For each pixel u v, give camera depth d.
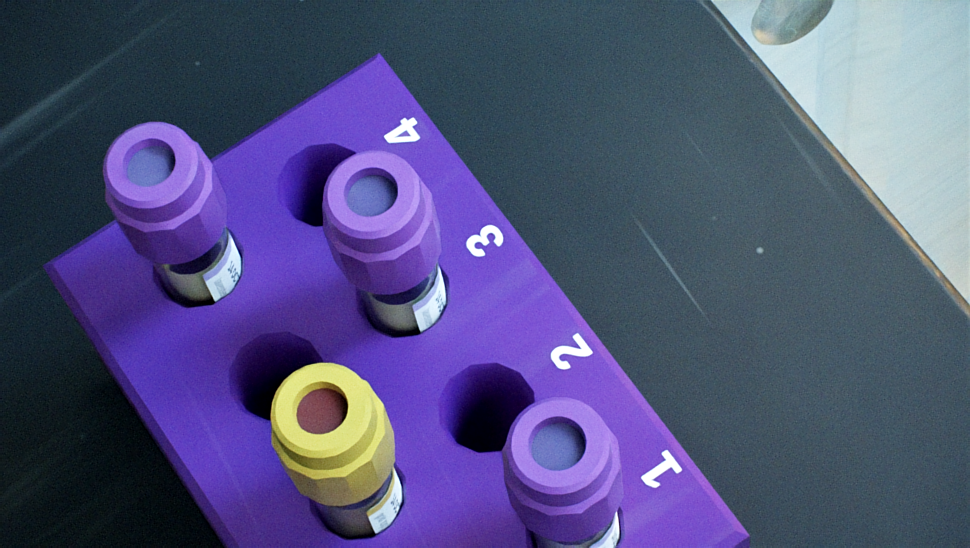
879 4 0.866
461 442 0.411
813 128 0.460
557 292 0.397
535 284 0.397
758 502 0.431
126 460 0.446
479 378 0.396
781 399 0.438
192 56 0.479
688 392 0.441
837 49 0.885
